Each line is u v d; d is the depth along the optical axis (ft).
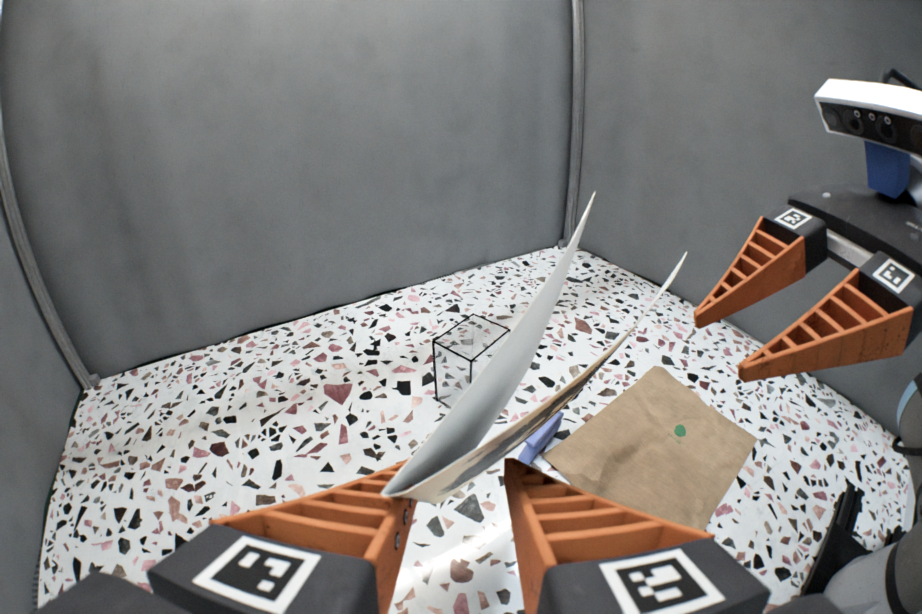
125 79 1.121
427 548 0.956
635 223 2.377
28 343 1.060
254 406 1.509
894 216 0.239
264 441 1.332
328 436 1.370
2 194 0.867
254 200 1.761
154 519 0.930
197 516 0.985
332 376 1.696
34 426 0.918
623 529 0.208
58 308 1.333
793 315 1.416
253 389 1.609
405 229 2.275
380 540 0.211
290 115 1.668
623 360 1.679
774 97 1.186
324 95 1.683
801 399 1.204
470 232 2.554
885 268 0.230
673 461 1.086
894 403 0.762
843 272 1.074
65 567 0.598
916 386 0.363
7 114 0.762
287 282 2.046
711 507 0.893
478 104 2.144
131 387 1.565
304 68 1.576
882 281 0.228
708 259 1.913
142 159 1.346
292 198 1.867
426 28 1.757
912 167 0.206
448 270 2.600
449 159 2.227
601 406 1.431
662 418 1.312
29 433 0.864
